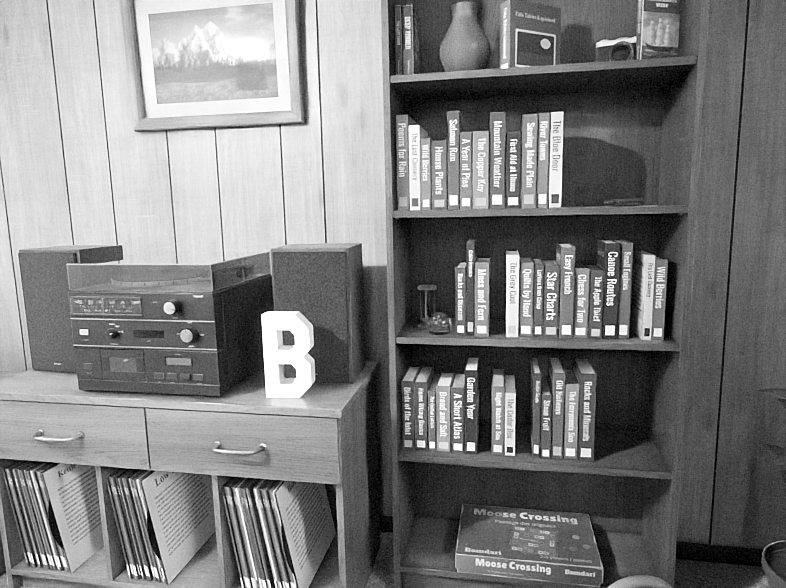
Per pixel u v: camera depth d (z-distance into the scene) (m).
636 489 1.722
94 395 1.488
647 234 1.602
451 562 1.625
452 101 1.646
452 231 1.705
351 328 1.516
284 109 1.769
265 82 1.766
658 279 1.400
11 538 1.653
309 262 1.490
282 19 1.719
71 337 1.663
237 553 1.515
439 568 1.599
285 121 1.752
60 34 1.880
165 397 1.461
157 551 1.548
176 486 1.668
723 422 1.673
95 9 1.843
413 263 1.743
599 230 1.625
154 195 1.907
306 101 1.759
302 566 1.530
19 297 2.074
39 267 1.652
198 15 1.767
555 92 1.581
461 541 1.626
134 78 1.819
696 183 1.310
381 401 1.868
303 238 1.831
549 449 1.514
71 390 1.533
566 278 1.434
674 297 1.427
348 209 1.787
